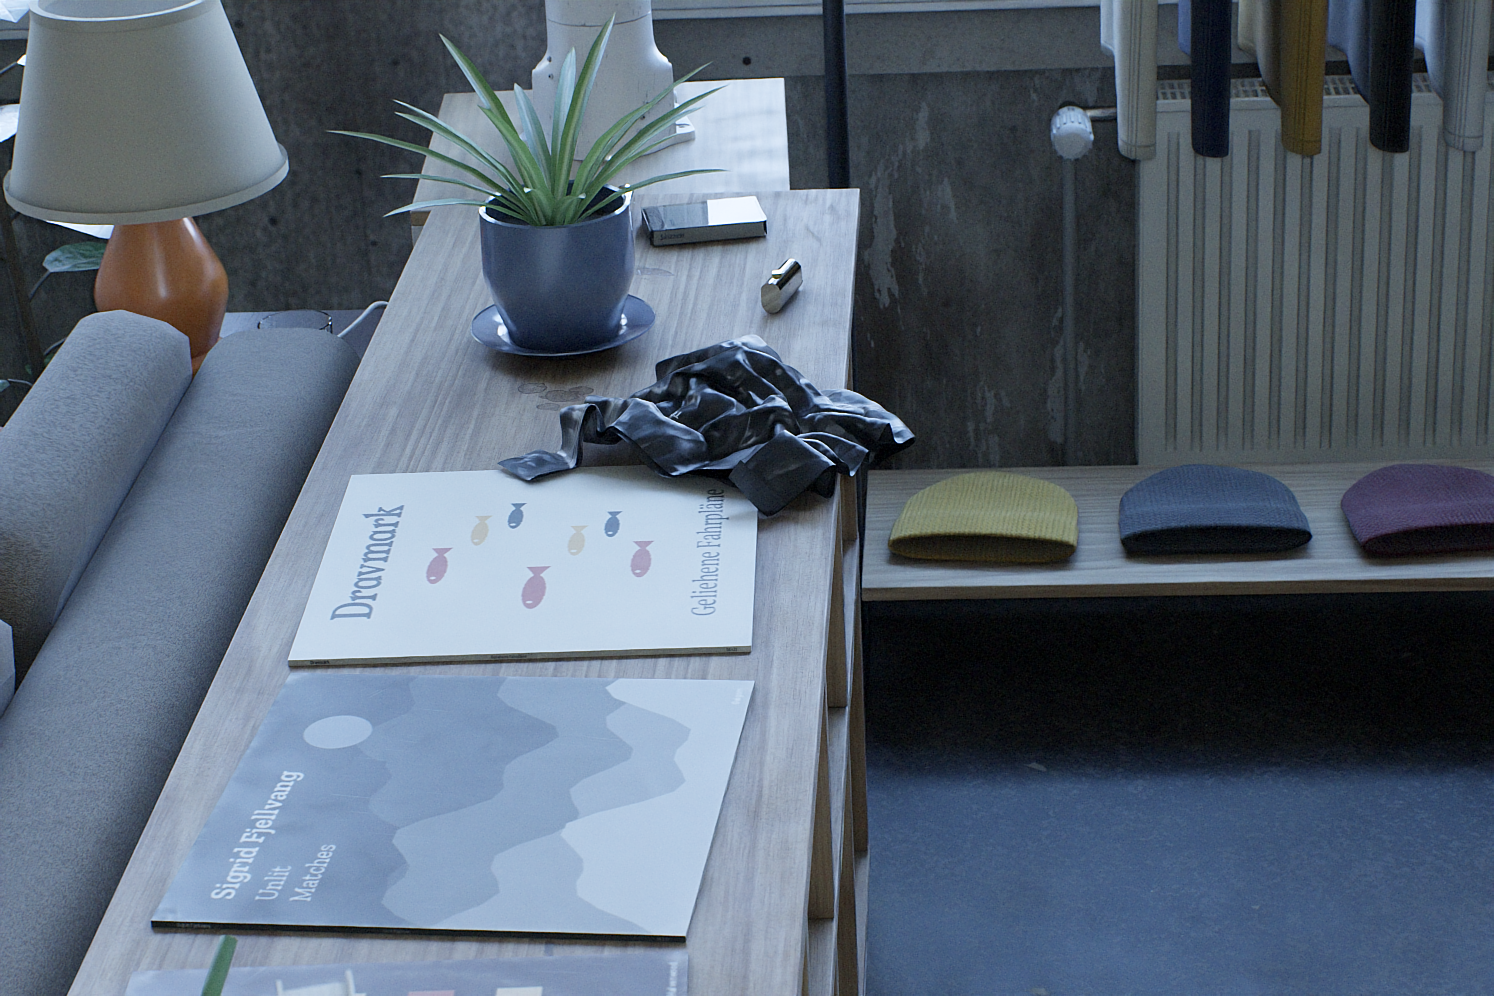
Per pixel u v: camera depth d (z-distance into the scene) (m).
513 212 2.579
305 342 2.739
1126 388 4.145
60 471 2.379
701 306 2.726
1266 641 3.818
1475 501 3.656
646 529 2.289
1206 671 3.753
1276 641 3.817
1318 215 3.896
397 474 2.405
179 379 2.648
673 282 2.785
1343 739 3.583
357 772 1.970
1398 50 3.259
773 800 1.921
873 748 3.616
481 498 2.355
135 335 2.635
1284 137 3.334
